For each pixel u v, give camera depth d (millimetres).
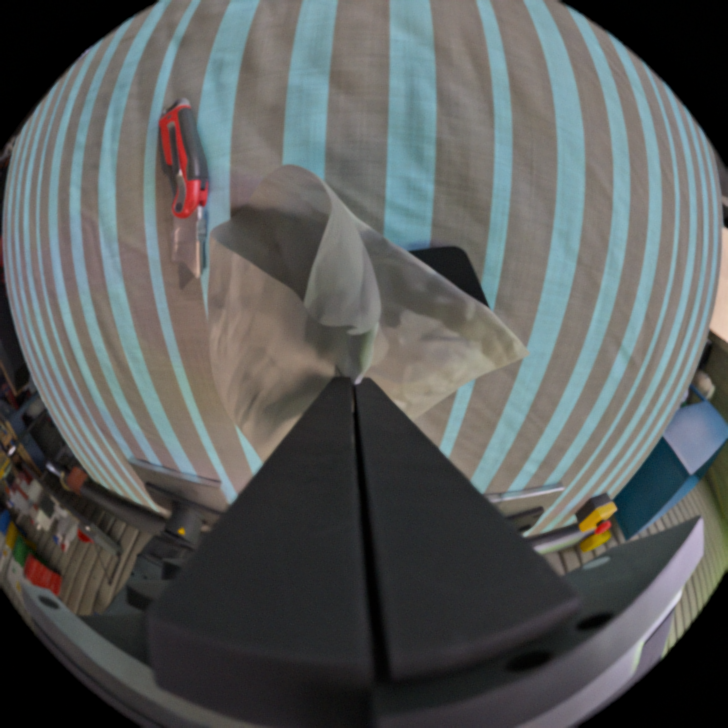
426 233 163
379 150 134
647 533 656
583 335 193
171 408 256
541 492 308
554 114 95
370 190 149
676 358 192
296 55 87
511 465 286
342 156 137
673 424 606
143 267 173
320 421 58
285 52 84
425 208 154
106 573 561
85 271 167
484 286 180
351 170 142
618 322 181
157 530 805
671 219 103
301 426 55
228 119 115
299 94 109
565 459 286
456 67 89
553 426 252
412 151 133
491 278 176
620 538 735
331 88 107
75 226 138
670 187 81
